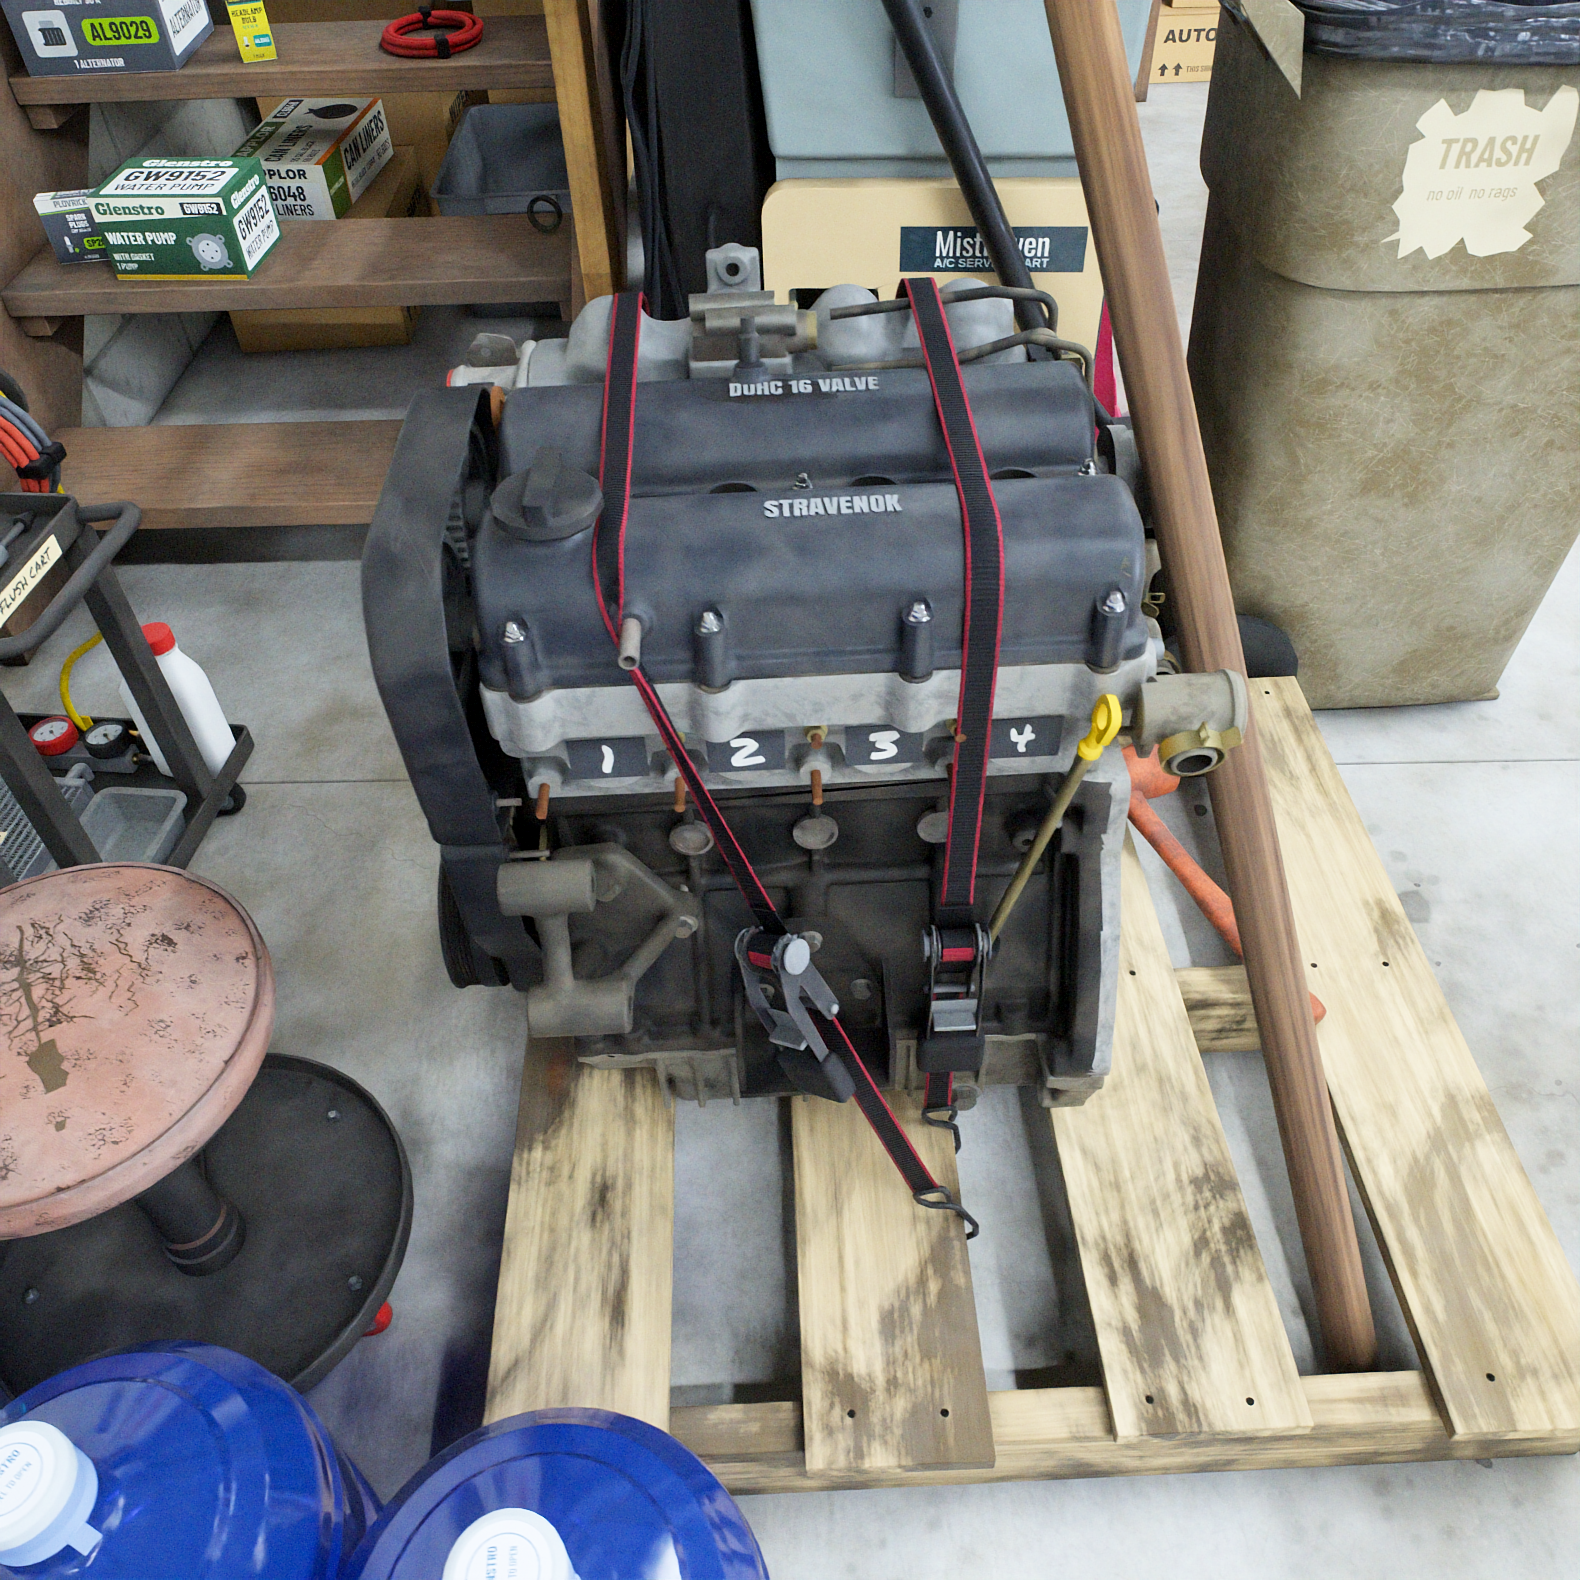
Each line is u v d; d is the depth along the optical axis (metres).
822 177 1.429
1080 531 0.836
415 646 0.837
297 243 2.032
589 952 1.052
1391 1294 1.263
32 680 1.978
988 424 0.945
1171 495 0.944
